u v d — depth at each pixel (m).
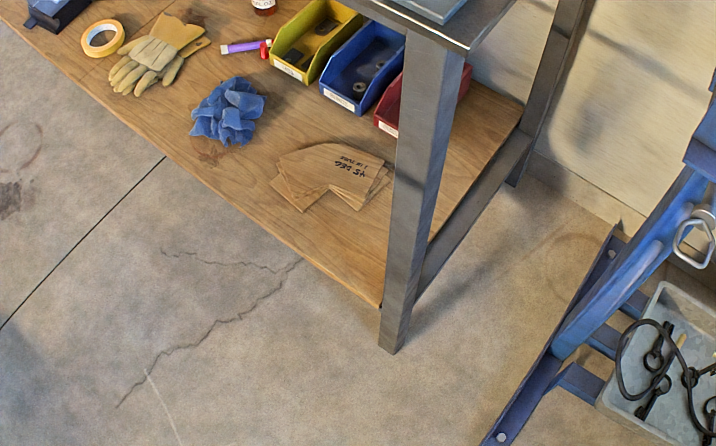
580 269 1.277
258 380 1.158
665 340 1.031
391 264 0.854
